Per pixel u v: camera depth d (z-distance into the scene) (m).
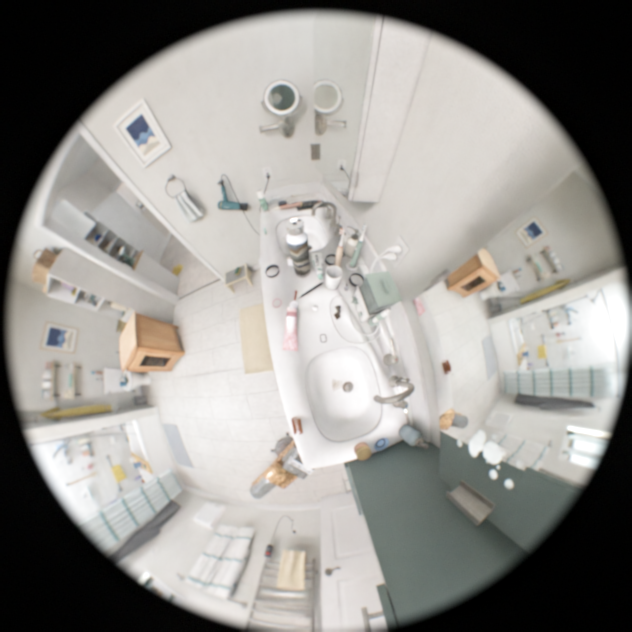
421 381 0.391
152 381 1.207
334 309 0.567
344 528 0.403
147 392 1.140
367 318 0.482
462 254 0.176
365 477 0.288
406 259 0.372
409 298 0.418
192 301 1.562
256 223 1.020
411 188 0.216
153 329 0.963
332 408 0.611
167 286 1.392
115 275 0.482
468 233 0.141
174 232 0.663
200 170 0.368
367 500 0.188
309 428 0.444
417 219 0.258
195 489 0.714
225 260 1.307
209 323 1.470
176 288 1.603
